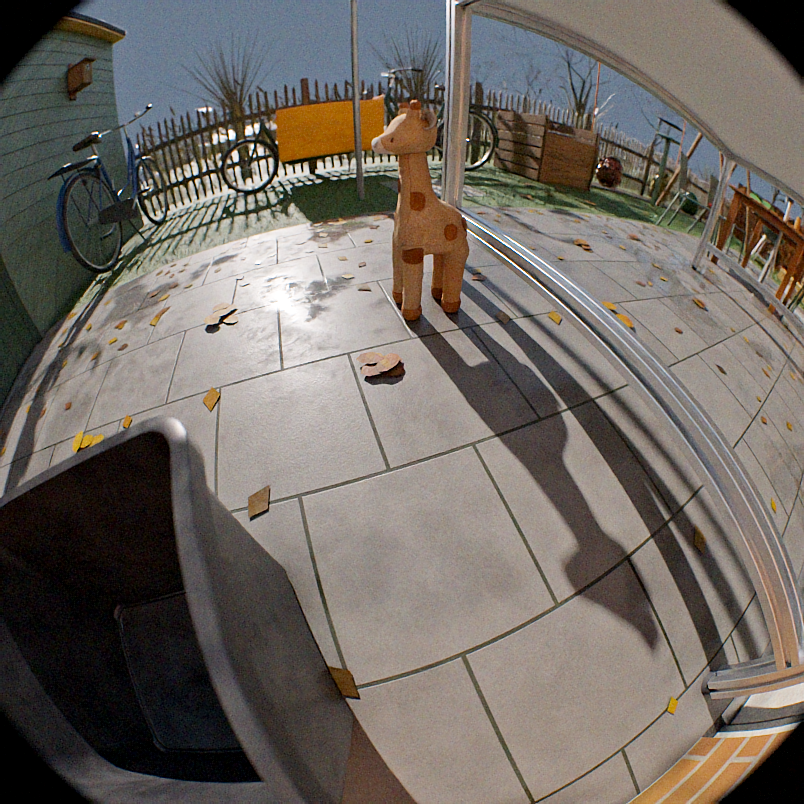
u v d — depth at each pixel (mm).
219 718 214
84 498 172
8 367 605
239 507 443
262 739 69
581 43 373
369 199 1597
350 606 355
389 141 450
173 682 234
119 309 917
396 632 333
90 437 496
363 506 454
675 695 191
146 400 590
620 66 412
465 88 496
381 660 307
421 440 532
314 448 520
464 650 314
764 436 494
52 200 749
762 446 473
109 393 606
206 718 208
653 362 349
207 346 711
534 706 247
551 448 517
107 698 137
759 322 987
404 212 575
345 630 333
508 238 598
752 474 427
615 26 214
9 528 118
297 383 620
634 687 230
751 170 576
